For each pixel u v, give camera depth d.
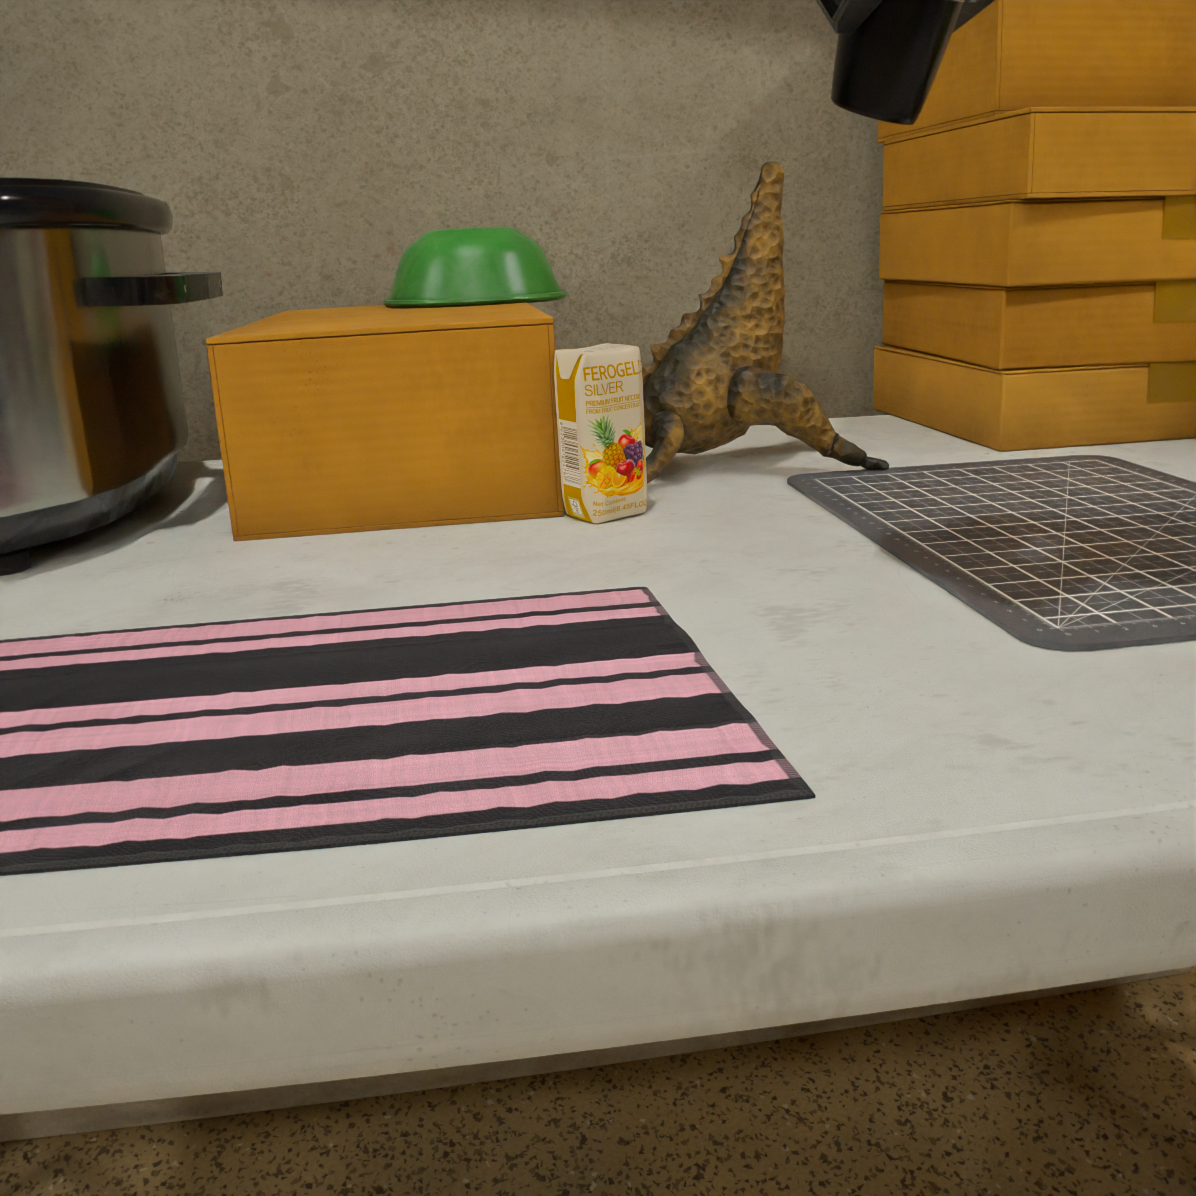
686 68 1.004
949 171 0.874
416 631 0.492
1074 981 0.306
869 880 0.291
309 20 0.946
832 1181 1.107
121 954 0.272
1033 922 0.297
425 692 0.423
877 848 0.303
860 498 0.694
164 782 0.358
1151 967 0.308
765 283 0.770
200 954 0.273
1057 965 0.303
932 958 0.296
